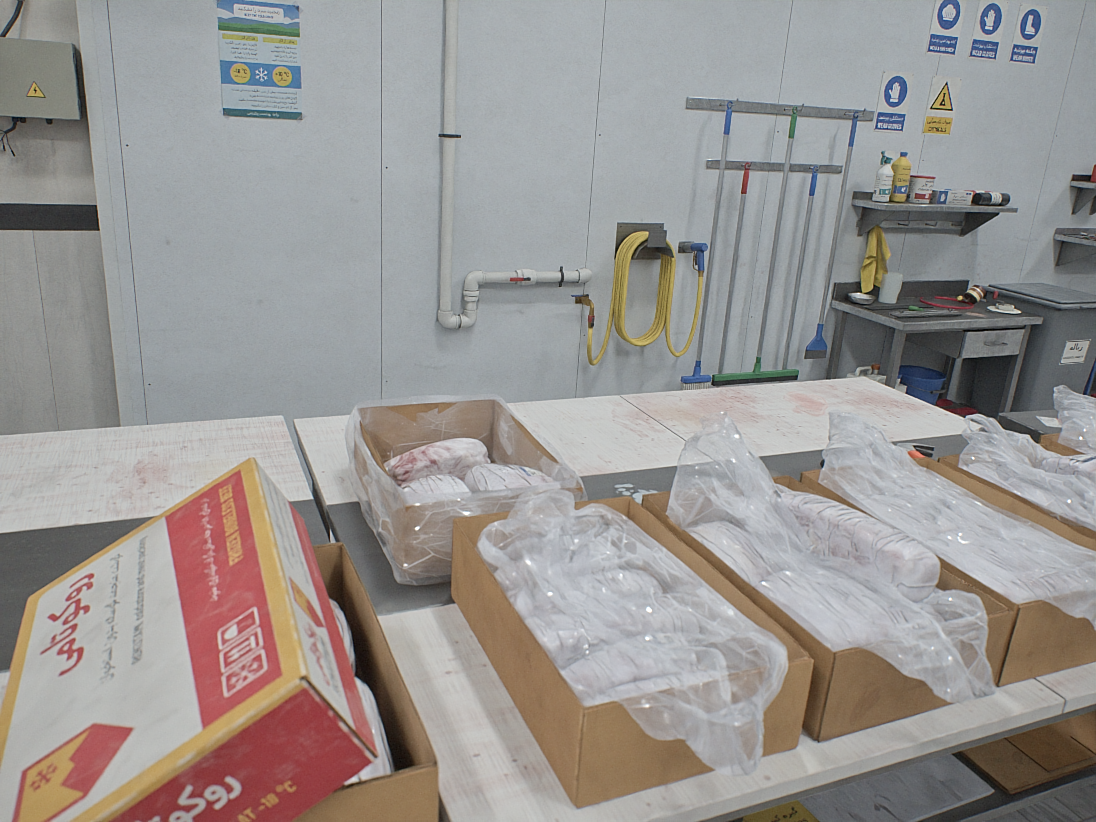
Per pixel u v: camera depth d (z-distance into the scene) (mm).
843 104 4460
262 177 3509
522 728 1339
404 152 3692
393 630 1564
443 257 3843
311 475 2311
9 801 947
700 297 4287
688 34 4011
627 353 4447
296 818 967
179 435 2373
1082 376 5009
